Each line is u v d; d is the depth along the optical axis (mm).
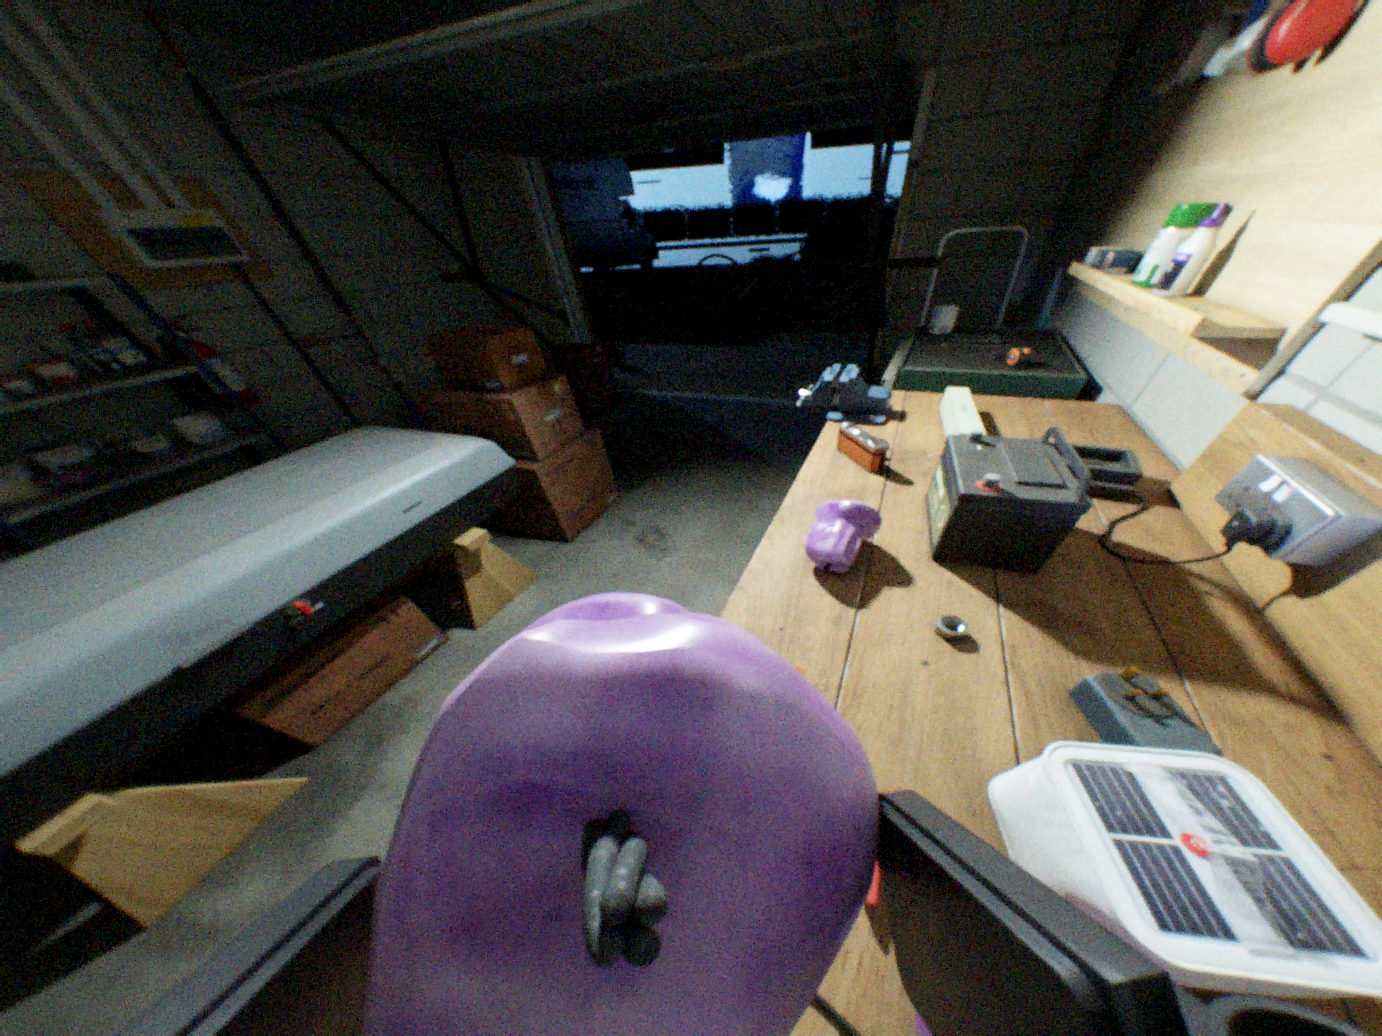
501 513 1993
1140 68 1535
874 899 309
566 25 1161
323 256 2530
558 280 3227
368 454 1306
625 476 2482
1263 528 468
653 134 2486
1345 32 654
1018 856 316
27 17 1579
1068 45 1782
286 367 2496
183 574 871
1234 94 895
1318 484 463
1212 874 250
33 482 1665
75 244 1792
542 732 53
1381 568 410
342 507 1080
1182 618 517
